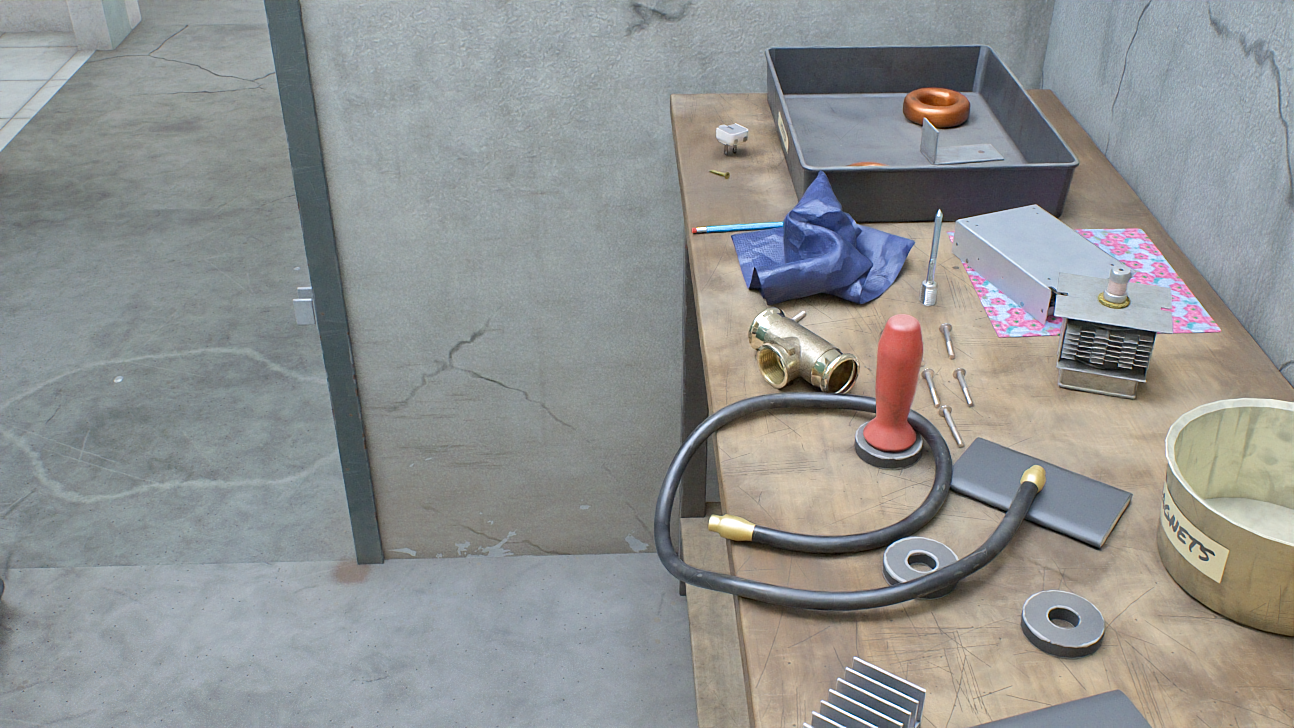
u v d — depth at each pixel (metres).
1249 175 1.210
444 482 2.132
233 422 2.558
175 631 2.075
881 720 0.781
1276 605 0.864
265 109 3.928
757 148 1.568
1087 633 0.866
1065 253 1.259
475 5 1.695
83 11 4.296
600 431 2.086
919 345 0.989
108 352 2.774
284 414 2.581
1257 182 1.196
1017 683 0.844
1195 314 1.238
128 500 2.353
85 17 4.307
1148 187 1.437
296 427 2.544
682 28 1.723
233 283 3.027
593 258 1.911
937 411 1.103
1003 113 1.606
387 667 2.010
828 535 0.968
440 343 1.982
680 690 1.971
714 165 1.526
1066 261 1.245
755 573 0.933
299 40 1.700
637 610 2.117
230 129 3.797
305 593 2.149
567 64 1.744
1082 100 1.630
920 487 1.016
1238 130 1.229
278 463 2.447
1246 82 1.212
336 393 2.011
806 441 1.067
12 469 2.430
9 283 3.026
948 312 1.242
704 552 1.982
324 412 2.587
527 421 2.070
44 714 1.930
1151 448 1.059
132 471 2.425
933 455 1.051
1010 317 1.233
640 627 2.084
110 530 2.283
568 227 1.881
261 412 2.587
